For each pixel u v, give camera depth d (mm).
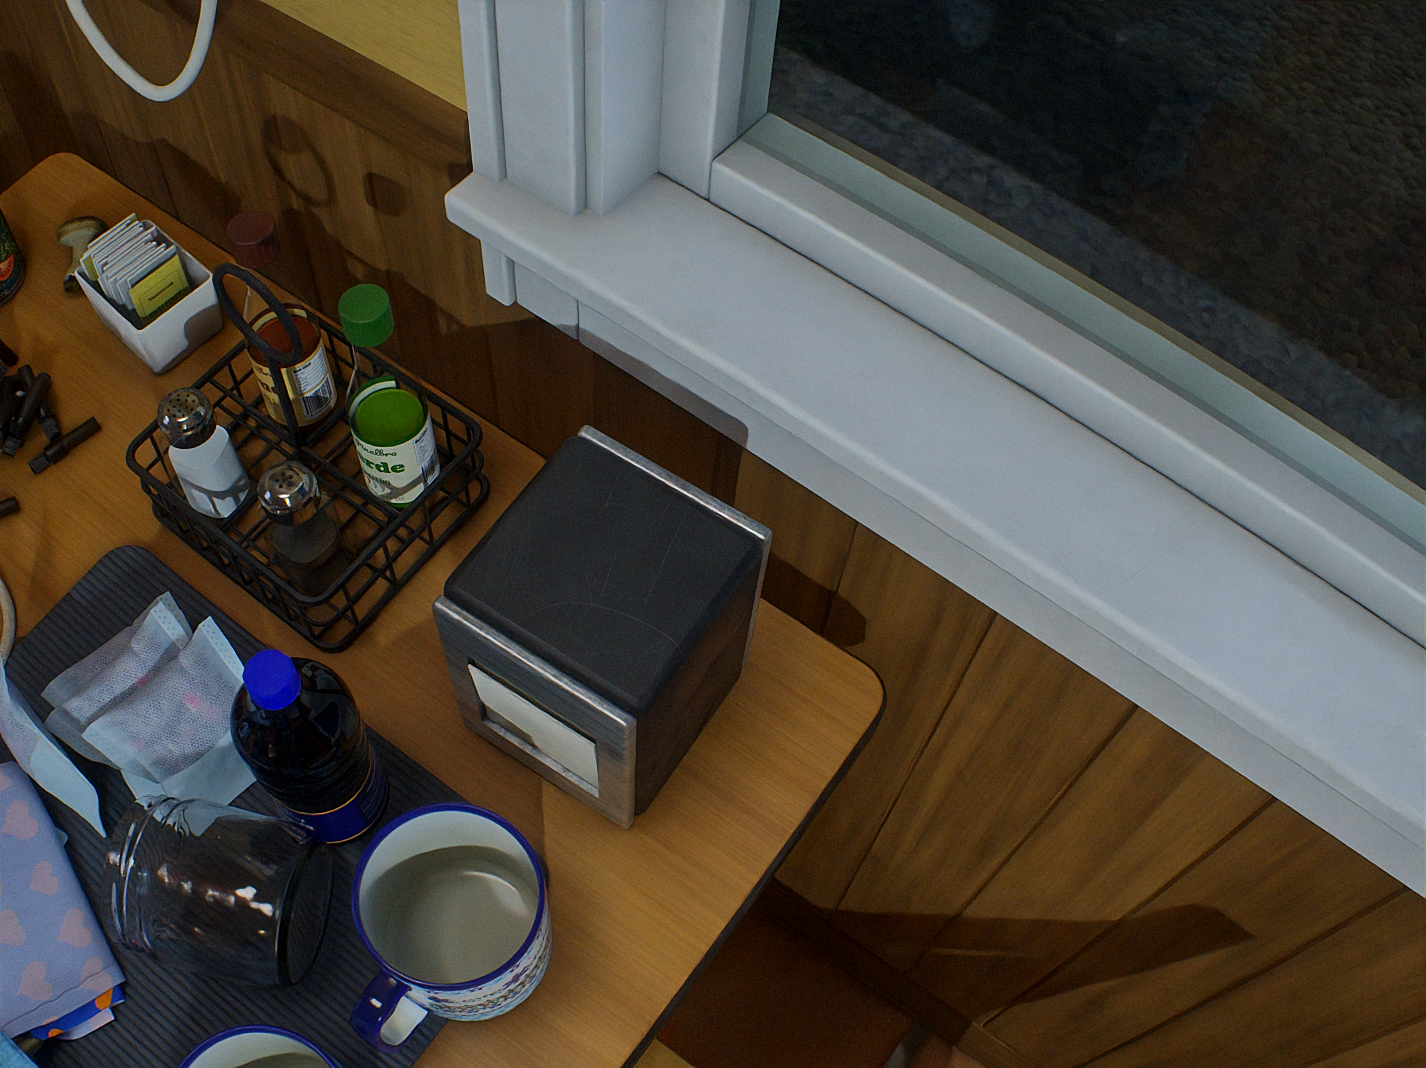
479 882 690
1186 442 637
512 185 726
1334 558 623
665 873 711
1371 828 652
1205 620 618
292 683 572
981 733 865
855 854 1162
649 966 685
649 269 701
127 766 660
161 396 842
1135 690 703
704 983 1410
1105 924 954
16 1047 596
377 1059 645
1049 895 978
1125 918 931
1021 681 789
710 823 727
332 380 805
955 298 670
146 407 837
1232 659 608
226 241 1067
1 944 629
